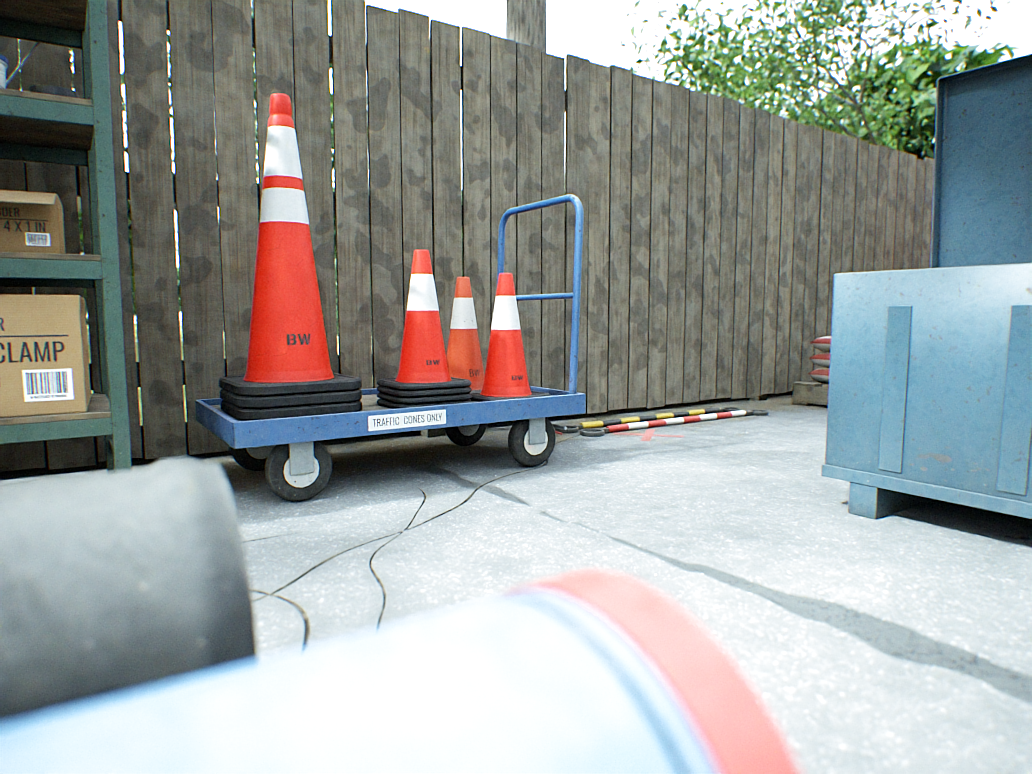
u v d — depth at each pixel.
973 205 2.091
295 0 2.486
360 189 2.698
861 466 1.803
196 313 2.402
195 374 2.420
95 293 2.101
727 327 4.041
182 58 2.296
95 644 0.539
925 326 1.643
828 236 4.550
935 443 1.641
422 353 2.217
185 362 2.397
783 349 4.377
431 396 2.187
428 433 3.045
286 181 2.042
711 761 0.318
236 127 2.417
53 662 0.522
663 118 3.591
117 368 1.716
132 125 2.233
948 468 1.619
